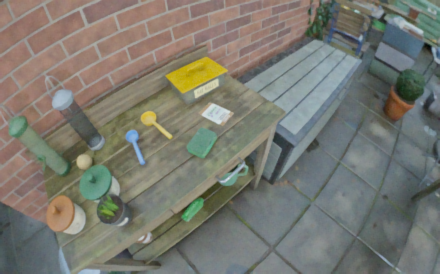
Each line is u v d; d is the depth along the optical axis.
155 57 0.843
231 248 1.071
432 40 2.684
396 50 1.707
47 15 0.431
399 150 1.380
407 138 1.452
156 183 0.569
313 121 0.968
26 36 0.412
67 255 0.392
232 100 0.804
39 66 0.496
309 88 1.140
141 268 0.767
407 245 0.815
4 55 0.377
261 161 0.999
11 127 0.371
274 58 1.395
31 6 0.372
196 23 0.879
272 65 1.332
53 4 0.425
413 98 1.321
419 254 0.725
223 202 1.038
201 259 1.031
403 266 0.721
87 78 0.664
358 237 0.981
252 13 1.090
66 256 0.390
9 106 0.461
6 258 0.804
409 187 1.120
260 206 1.250
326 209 1.169
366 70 2.263
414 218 0.933
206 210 1.011
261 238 1.102
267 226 1.149
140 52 0.772
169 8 0.739
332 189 1.263
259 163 1.029
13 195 0.587
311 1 1.481
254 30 1.196
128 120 0.759
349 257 0.903
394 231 0.925
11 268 0.758
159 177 0.583
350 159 1.409
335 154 1.462
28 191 0.653
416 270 0.652
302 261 0.956
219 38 1.038
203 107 0.779
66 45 0.536
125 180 0.578
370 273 0.781
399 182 1.176
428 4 2.347
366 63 2.389
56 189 0.546
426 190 0.895
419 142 1.391
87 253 0.407
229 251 1.058
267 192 1.315
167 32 0.805
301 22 1.557
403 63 1.701
